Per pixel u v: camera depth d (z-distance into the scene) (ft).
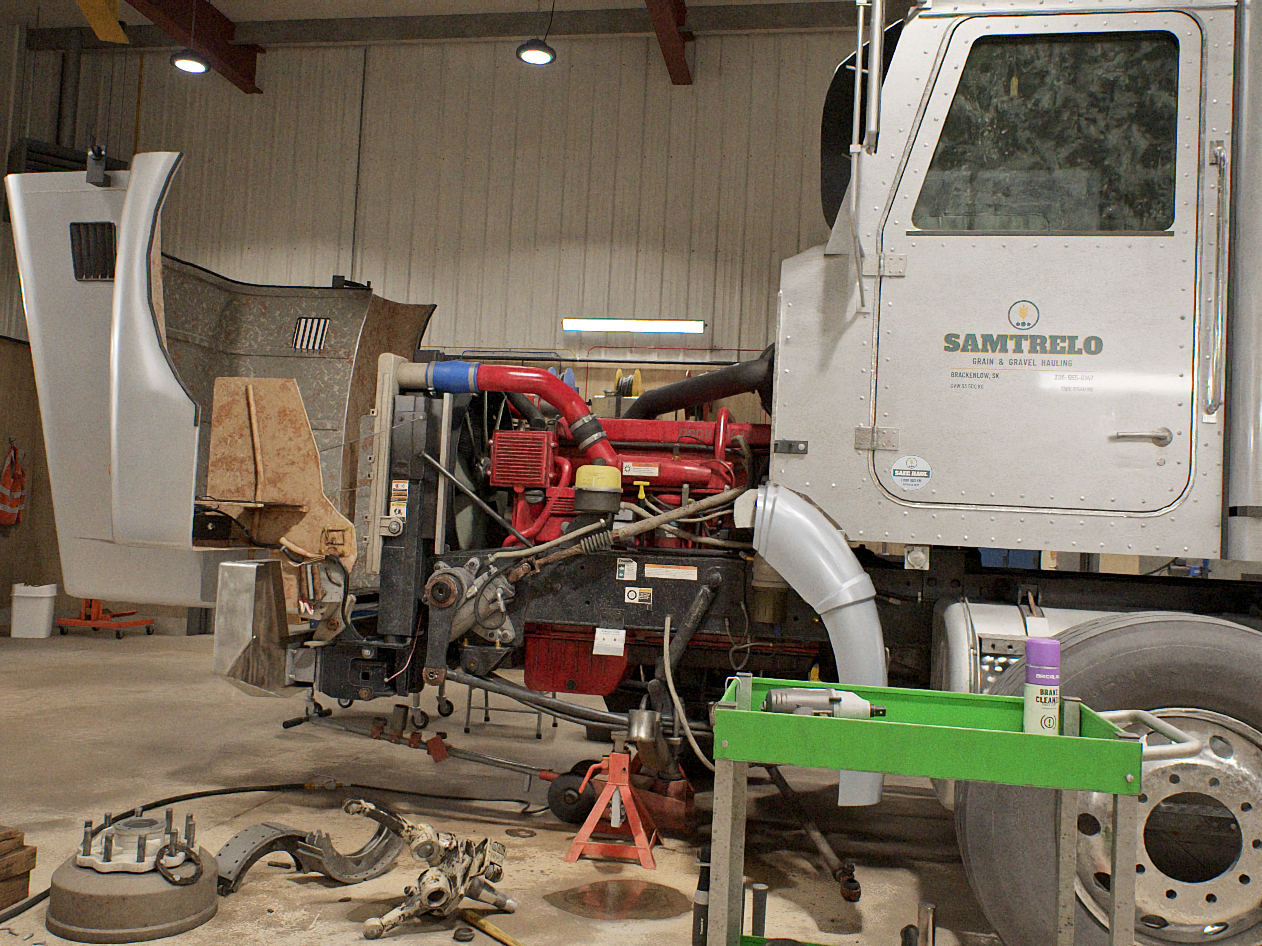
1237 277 10.506
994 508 10.891
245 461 13.435
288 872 11.785
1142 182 17.307
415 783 15.980
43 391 13.800
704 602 12.885
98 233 13.156
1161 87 13.271
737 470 13.848
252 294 19.059
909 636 12.709
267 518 13.344
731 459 13.990
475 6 29.694
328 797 14.953
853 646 10.332
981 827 8.923
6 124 32.174
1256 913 8.565
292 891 11.206
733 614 13.035
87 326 13.451
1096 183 16.408
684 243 30.658
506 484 13.944
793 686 7.729
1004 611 10.953
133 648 29.069
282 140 32.965
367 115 32.462
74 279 13.372
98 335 13.439
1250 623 10.633
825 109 12.757
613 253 30.998
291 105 32.967
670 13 26.660
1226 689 8.631
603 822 13.629
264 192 32.975
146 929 9.751
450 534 14.043
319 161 32.650
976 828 8.946
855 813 15.534
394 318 19.592
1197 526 10.564
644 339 30.708
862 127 14.320
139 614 32.869
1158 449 10.663
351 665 13.533
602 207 31.123
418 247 32.020
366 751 17.957
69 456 13.818
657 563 13.266
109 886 9.731
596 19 29.672
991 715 7.489
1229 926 8.559
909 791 17.065
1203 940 8.705
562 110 31.472
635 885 11.936
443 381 13.539
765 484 11.441
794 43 30.421
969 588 12.623
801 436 11.266
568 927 10.596
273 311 19.000
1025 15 11.124
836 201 16.663
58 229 13.285
